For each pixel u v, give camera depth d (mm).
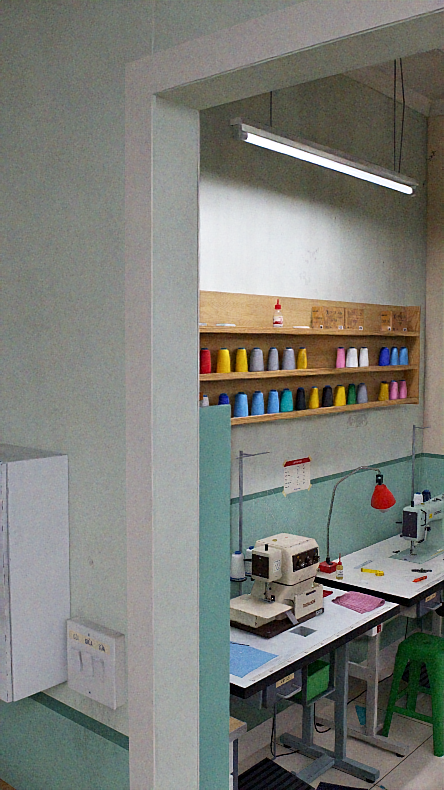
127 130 1151
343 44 917
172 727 1210
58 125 1268
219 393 3025
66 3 1241
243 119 2388
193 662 1241
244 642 2687
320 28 916
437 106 4222
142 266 1143
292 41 944
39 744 1398
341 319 3548
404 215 4139
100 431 1232
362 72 3692
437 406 4355
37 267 1325
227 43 1013
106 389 1217
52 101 1277
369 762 3245
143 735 1196
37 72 1301
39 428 1343
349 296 3744
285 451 3397
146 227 1134
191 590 1229
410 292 4229
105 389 1219
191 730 1245
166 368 1163
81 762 1314
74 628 1263
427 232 4341
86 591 1278
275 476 3349
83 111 1224
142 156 1132
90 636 1235
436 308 4329
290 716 3526
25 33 1320
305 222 3433
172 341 1170
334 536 3743
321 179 3515
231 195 3038
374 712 3366
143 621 1181
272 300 3259
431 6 820
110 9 1170
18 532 1220
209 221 2947
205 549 1326
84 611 1284
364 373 3869
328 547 3558
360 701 3816
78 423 1269
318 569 2962
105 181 1195
